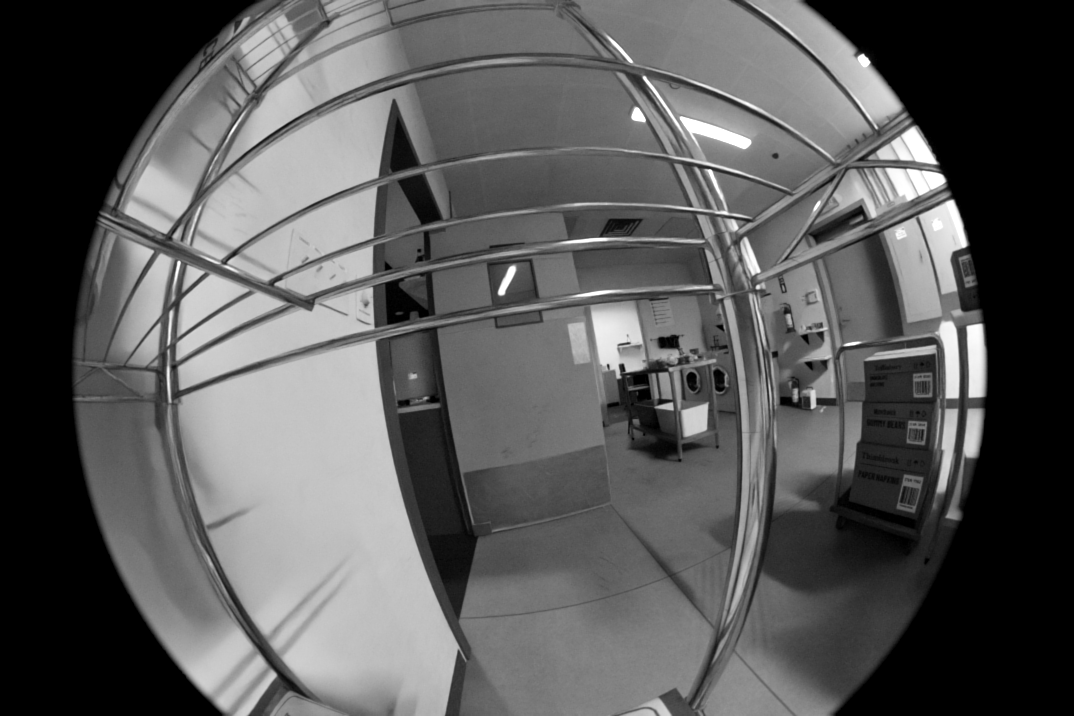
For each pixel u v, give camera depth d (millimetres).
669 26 549
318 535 301
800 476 1180
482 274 1705
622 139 1683
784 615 401
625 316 7331
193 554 79
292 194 305
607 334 7279
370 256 650
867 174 709
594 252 4028
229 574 115
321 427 388
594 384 1771
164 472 80
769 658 277
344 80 343
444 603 640
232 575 118
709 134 1409
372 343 638
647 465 2350
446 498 1672
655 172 2111
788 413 2440
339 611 262
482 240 1719
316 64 212
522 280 4859
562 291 1778
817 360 2231
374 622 328
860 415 1402
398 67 674
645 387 3514
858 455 551
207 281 160
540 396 1713
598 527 1502
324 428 396
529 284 5132
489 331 1690
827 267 1902
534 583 1073
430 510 1661
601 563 1140
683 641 531
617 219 3053
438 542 1546
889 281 944
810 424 1858
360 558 383
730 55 603
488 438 1649
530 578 1117
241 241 210
